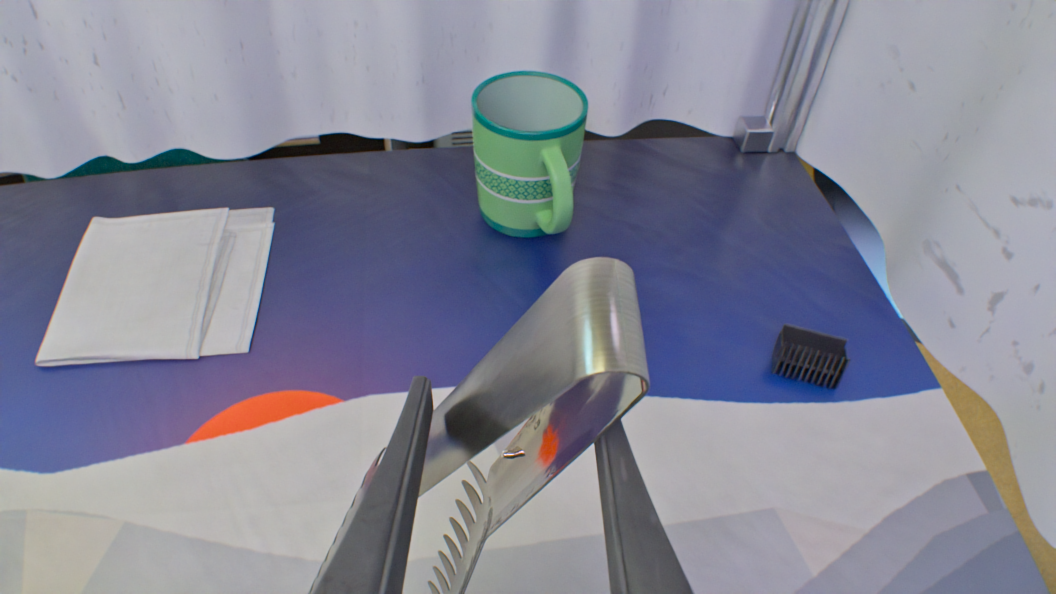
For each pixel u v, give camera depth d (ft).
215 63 1.790
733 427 1.466
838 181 2.083
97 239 1.732
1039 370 1.368
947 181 1.533
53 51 1.731
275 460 1.358
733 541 1.287
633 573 0.388
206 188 1.927
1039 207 1.250
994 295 1.413
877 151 1.889
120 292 1.622
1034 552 3.924
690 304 1.706
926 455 1.429
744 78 2.064
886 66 1.768
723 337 1.638
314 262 1.743
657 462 1.401
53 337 1.509
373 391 1.486
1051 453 1.287
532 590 1.210
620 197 1.977
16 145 1.868
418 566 1.229
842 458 1.420
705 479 1.378
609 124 2.155
